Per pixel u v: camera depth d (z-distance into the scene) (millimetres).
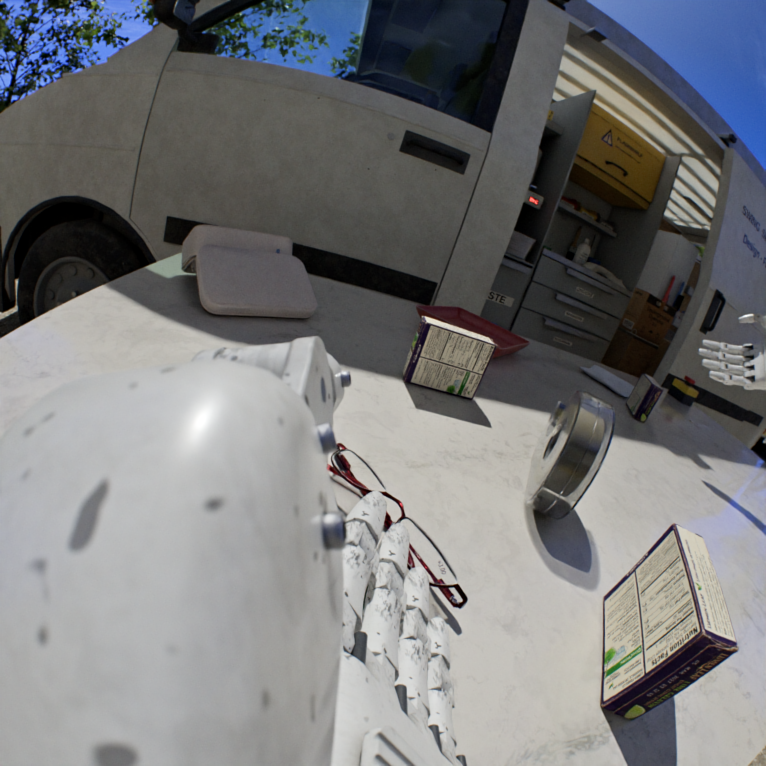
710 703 119
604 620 176
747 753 81
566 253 1939
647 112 1304
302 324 481
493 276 1177
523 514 260
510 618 172
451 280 1169
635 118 1438
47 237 916
